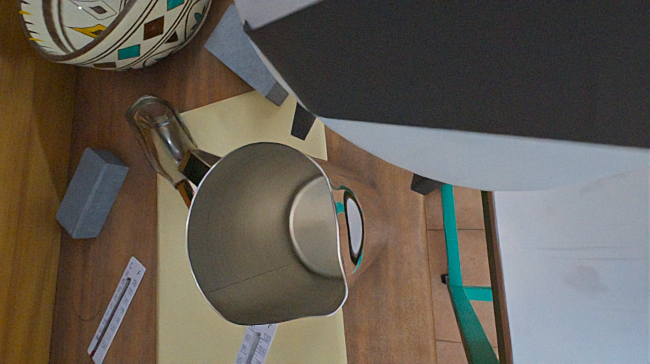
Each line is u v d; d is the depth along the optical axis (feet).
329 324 0.679
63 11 0.981
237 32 0.794
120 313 0.955
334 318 0.676
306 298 0.506
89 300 1.032
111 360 0.951
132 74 1.091
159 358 0.871
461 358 3.012
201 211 0.447
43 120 1.119
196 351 0.820
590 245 0.551
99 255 1.040
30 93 1.087
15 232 1.020
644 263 0.519
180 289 0.871
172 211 0.922
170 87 0.998
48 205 1.114
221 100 0.898
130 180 1.022
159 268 0.915
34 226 1.070
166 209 0.934
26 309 1.032
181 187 0.790
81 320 1.036
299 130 0.215
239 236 0.544
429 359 0.590
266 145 0.402
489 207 0.661
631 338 0.514
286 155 0.487
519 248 0.595
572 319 0.549
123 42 0.738
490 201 0.646
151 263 0.933
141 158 1.013
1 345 0.966
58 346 1.070
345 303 0.671
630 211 0.535
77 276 1.075
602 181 0.556
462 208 3.173
